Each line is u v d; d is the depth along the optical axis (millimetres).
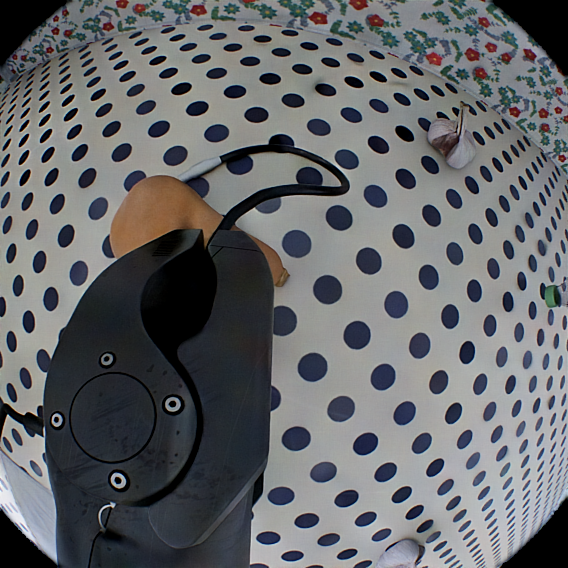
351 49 252
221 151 218
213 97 225
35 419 64
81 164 207
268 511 183
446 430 203
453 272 222
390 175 228
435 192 231
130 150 212
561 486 203
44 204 199
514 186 248
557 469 207
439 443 201
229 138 220
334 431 197
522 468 203
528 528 185
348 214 219
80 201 202
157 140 215
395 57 259
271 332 75
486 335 218
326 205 218
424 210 227
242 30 245
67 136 209
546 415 216
